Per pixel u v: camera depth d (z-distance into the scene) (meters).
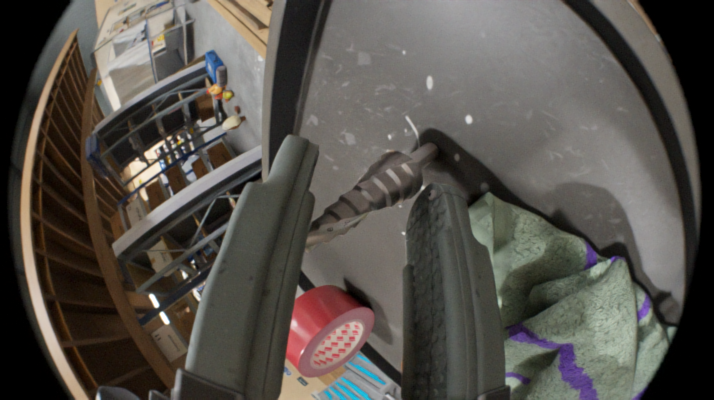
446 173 0.109
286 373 4.505
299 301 0.249
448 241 0.064
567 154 0.060
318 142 0.175
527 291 0.088
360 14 0.090
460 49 0.071
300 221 0.053
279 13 0.091
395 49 0.091
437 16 0.068
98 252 1.718
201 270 2.426
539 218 0.074
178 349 2.072
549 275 0.074
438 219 0.076
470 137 0.090
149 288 1.742
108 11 2.175
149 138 2.615
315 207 0.238
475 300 0.053
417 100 0.099
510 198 0.089
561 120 0.056
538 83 0.056
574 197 0.063
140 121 2.222
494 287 0.057
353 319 0.253
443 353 0.051
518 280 0.088
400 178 0.082
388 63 0.098
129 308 1.725
